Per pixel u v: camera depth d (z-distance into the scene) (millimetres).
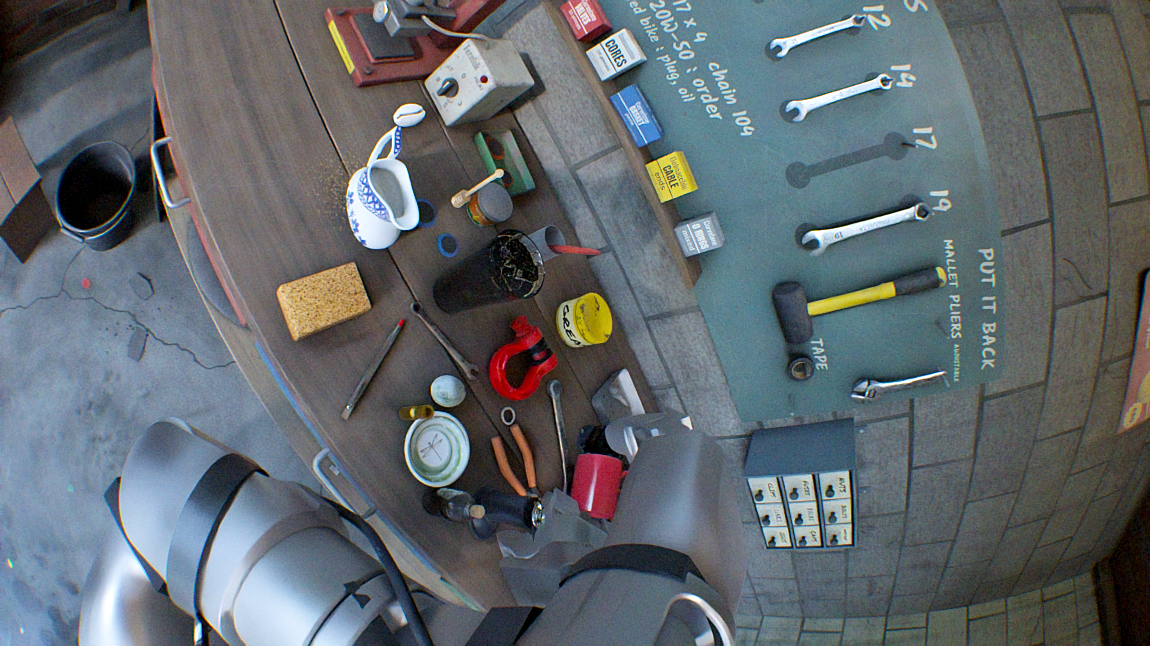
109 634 50
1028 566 547
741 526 160
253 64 356
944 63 336
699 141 624
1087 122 189
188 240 689
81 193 483
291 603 77
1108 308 272
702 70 555
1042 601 474
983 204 402
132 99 621
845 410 741
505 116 739
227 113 333
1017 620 517
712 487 135
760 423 874
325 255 432
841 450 679
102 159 497
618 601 86
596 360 810
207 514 82
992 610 642
